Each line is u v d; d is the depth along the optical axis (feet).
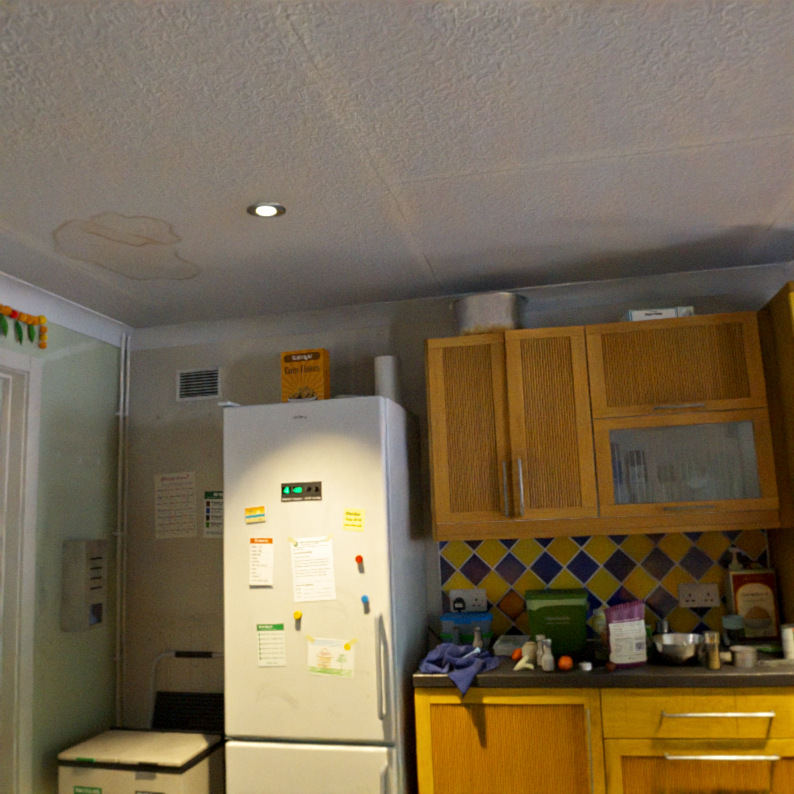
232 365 11.097
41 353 9.495
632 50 4.795
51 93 4.999
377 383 9.614
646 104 5.468
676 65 4.974
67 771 8.522
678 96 5.366
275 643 7.971
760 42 4.727
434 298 10.267
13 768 8.383
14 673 8.564
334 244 8.123
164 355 11.384
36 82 4.860
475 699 7.686
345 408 8.208
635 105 5.479
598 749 7.342
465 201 7.122
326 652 7.833
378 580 7.832
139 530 11.026
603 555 9.480
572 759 7.397
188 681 10.492
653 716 7.276
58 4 4.122
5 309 8.745
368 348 10.655
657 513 8.201
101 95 5.062
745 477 9.106
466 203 7.169
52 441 9.584
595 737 7.366
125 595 10.724
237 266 8.696
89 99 5.101
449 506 8.746
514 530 8.603
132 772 8.341
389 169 6.392
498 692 7.646
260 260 8.528
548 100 5.379
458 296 10.208
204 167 6.203
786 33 4.633
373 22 4.435
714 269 9.470
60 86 4.924
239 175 6.381
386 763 7.519
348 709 7.691
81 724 9.658
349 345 10.727
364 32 4.527
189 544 10.810
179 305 10.164
